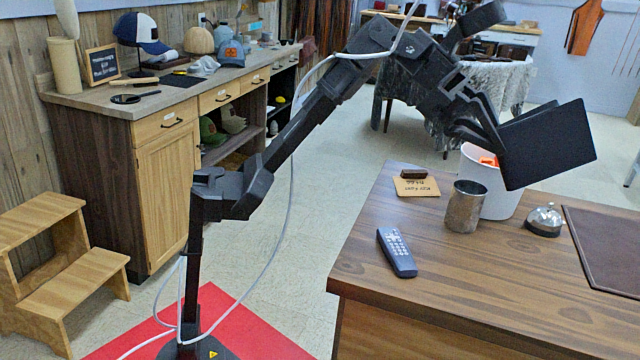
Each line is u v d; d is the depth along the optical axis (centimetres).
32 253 188.9
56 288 167.7
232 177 63.9
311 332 188.1
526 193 120.1
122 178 178.8
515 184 53.1
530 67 346.2
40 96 174.0
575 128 51.5
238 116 297.0
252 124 295.8
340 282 81.5
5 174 169.0
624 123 510.5
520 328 73.7
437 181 122.8
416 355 85.3
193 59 247.1
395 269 84.0
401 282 82.1
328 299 207.3
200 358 77.0
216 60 249.5
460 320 75.7
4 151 166.5
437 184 121.1
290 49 310.2
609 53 512.5
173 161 197.3
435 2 552.6
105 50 186.0
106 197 187.1
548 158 52.3
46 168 185.9
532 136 51.7
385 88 377.7
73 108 171.7
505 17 47.5
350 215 278.2
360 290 80.6
